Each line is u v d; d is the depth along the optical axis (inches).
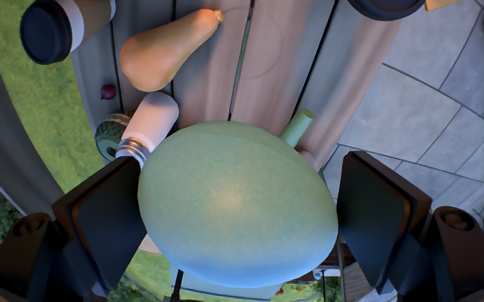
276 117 11.96
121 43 9.43
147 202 2.34
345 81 9.95
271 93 10.95
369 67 9.22
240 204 2.07
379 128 49.86
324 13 7.88
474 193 65.87
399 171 60.05
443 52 33.19
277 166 2.36
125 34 9.10
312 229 2.36
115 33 9.04
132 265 205.62
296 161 2.62
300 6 7.82
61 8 4.83
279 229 2.14
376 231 2.04
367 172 2.31
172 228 2.13
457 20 27.47
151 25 8.80
